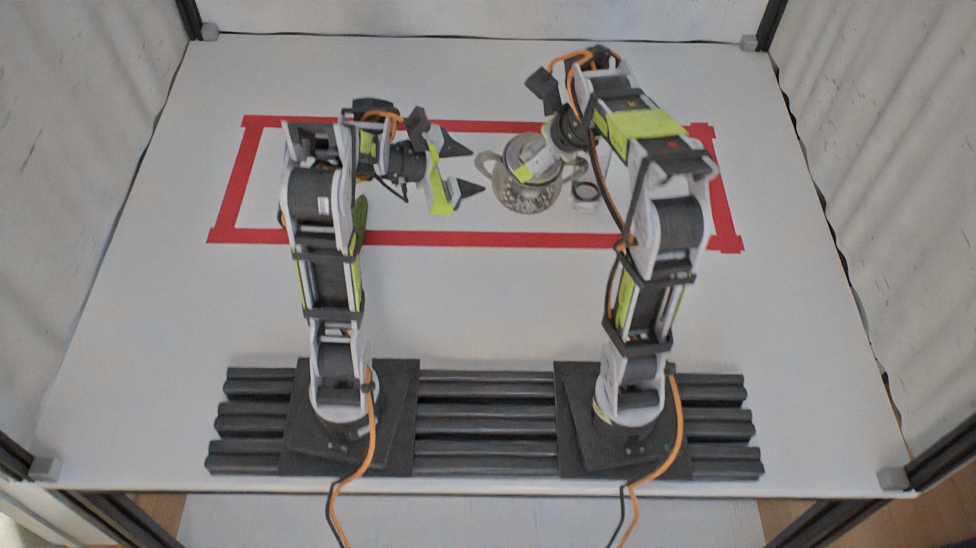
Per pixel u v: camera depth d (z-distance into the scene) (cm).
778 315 122.6
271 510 160.8
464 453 103.1
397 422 103.3
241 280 124.6
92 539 174.6
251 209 134.0
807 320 122.2
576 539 158.5
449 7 160.2
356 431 99.7
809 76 144.8
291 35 164.7
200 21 160.8
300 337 118.2
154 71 145.6
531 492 105.6
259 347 116.9
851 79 127.7
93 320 119.3
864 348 119.2
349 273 84.6
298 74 156.8
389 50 162.2
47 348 111.0
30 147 106.8
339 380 98.9
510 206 122.0
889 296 115.9
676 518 161.6
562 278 126.3
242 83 154.7
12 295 103.4
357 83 155.4
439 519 160.4
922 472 100.3
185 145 143.4
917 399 108.1
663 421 104.2
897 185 114.4
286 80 155.5
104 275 124.6
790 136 148.5
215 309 121.0
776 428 110.5
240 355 116.0
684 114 151.8
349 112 103.8
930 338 105.2
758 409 112.3
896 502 188.7
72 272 117.8
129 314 120.1
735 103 154.2
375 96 153.1
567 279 126.1
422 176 110.7
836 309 123.6
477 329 119.8
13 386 103.9
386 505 162.0
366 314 121.1
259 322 119.7
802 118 147.0
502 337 119.0
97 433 107.8
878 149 119.1
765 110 153.0
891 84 116.5
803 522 130.2
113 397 111.3
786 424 110.9
